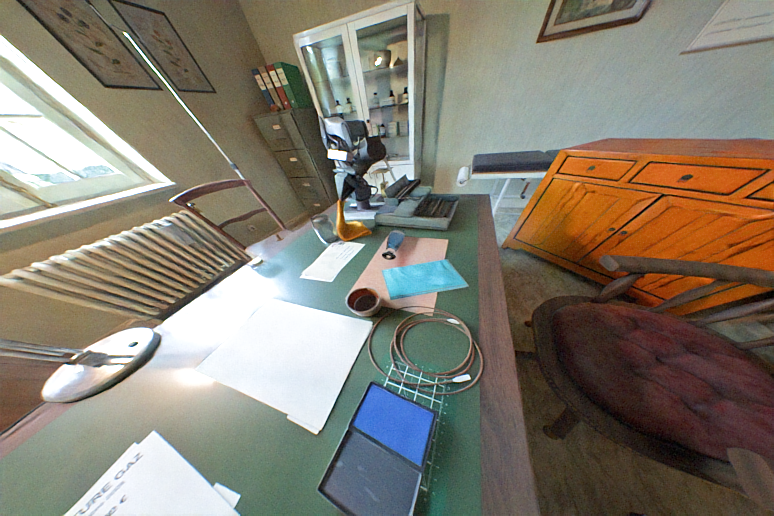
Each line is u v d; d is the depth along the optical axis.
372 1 1.273
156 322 1.257
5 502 0.237
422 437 0.233
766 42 1.029
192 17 1.242
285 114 1.532
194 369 0.350
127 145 1.114
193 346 0.390
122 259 1.067
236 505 0.215
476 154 1.786
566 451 0.654
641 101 1.312
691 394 0.414
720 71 1.137
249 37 1.558
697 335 0.505
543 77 1.343
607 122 1.440
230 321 0.433
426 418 0.247
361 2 1.289
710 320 0.534
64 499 0.233
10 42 0.785
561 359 0.530
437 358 0.320
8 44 0.788
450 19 1.248
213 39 1.358
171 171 1.297
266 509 0.210
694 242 0.758
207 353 0.373
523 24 1.188
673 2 1.008
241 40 1.512
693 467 0.345
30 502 0.234
